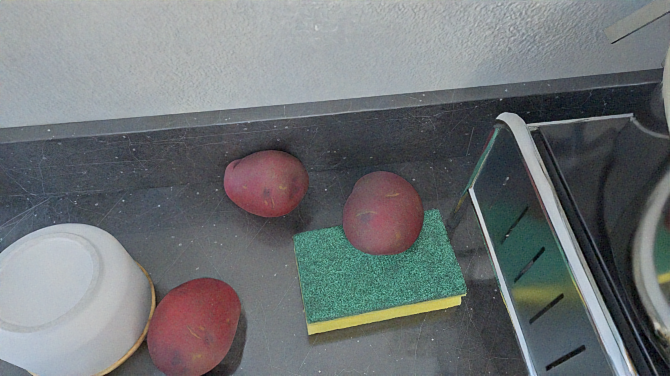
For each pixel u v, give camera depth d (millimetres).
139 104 468
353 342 462
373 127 512
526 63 491
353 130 511
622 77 515
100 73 431
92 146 480
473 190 455
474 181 446
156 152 500
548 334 344
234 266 502
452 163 576
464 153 576
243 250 512
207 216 534
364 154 551
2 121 464
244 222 530
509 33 454
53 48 403
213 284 439
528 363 374
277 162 482
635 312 271
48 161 490
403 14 419
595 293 283
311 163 552
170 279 494
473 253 514
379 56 456
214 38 414
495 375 448
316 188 555
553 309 333
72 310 381
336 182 560
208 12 392
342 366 450
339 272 452
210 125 476
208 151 509
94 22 388
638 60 510
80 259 407
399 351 458
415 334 467
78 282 397
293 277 497
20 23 381
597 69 513
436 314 478
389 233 407
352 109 488
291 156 498
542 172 328
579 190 325
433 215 487
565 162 338
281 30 416
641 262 262
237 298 451
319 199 547
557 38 468
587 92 511
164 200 544
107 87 445
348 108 489
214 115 482
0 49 398
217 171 541
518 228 371
